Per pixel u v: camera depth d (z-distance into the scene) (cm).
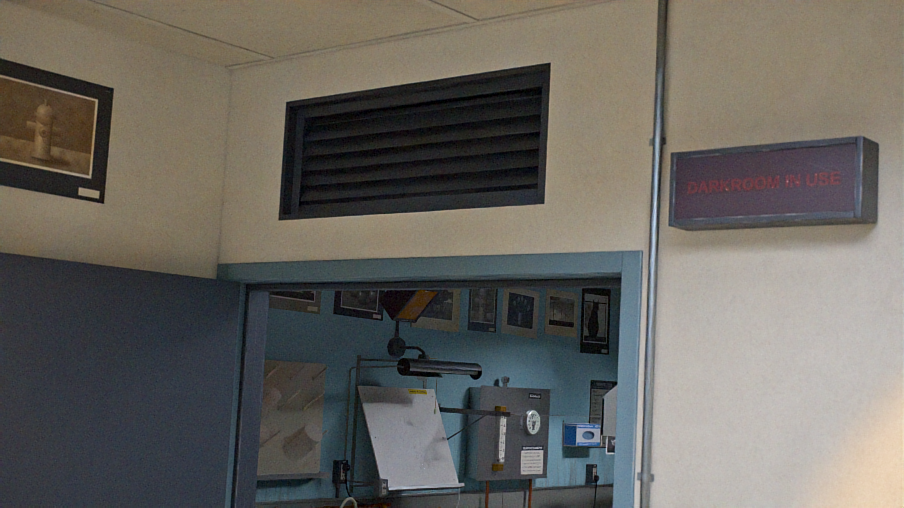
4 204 258.3
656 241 223.3
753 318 211.8
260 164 295.6
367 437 586.4
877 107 202.3
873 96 202.9
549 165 242.3
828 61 208.5
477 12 250.2
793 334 207.0
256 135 297.7
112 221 278.4
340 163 284.0
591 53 239.0
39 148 264.3
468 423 643.0
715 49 222.1
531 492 676.4
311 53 286.5
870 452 196.8
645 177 228.3
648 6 232.0
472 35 258.4
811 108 209.4
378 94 274.5
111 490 264.1
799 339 206.2
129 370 268.3
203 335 283.9
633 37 233.4
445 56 262.5
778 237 210.6
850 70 205.9
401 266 262.5
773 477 206.5
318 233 280.7
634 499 222.4
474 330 650.0
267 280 289.6
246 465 298.0
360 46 278.3
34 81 264.1
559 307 710.2
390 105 274.6
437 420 610.1
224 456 287.8
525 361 684.2
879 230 199.8
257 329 303.8
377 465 564.2
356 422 580.4
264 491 536.4
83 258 272.5
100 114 276.4
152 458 272.3
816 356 204.1
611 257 230.0
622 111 233.1
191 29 273.7
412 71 268.0
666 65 228.2
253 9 256.2
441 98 265.3
